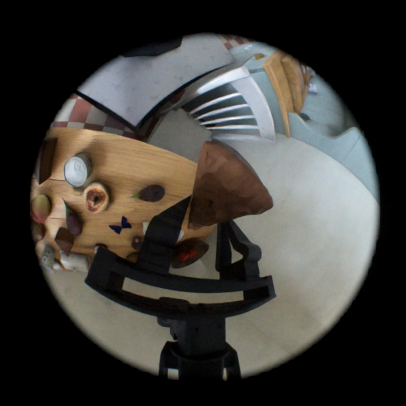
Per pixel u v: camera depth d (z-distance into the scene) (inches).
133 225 13.10
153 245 2.06
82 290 5.78
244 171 2.55
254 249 3.04
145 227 12.76
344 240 6.65
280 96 6.64
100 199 7.12
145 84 3.75
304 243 14.04
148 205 12.99
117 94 2.96
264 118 9.56
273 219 19.85
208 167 2.68
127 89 3.17
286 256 16.47
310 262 12.05
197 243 22.84
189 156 23.63
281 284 15.51
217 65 4.23
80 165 3.85
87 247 8.58
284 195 18.29
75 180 4.01
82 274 8.44
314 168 12.76
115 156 6.92
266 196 3.04
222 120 14.68
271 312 14.33
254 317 16.94
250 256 2.88
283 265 16.49
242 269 2.80
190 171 13.86
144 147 8.39
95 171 6.12
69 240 4.73
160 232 2.10
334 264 7.29
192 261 29.06
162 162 10.73
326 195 11.04
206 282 2.13
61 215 4.05
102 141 5.08
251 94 6.28
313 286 9.52
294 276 13.88
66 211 4.33
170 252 2.15
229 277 3.13
